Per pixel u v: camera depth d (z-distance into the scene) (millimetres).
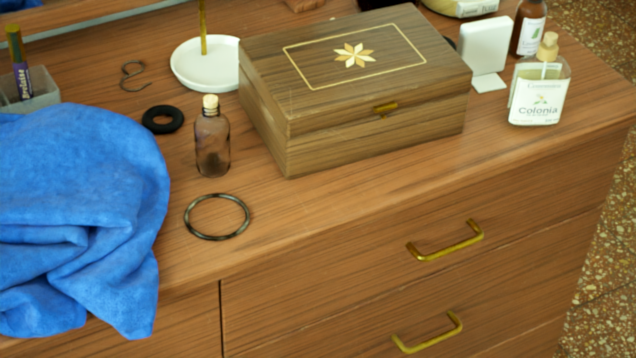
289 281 1112
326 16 1350
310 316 1178
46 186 1030
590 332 1977
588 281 2078
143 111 1185
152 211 1036
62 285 952
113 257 981
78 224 982
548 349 1575
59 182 1037
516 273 1363
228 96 1212
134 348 1050
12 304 922
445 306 1323
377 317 1255
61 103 1132
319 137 1078
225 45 1283
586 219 1365
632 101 1234
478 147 1158
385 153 1141
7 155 1051
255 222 1055
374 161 1134
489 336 1444
